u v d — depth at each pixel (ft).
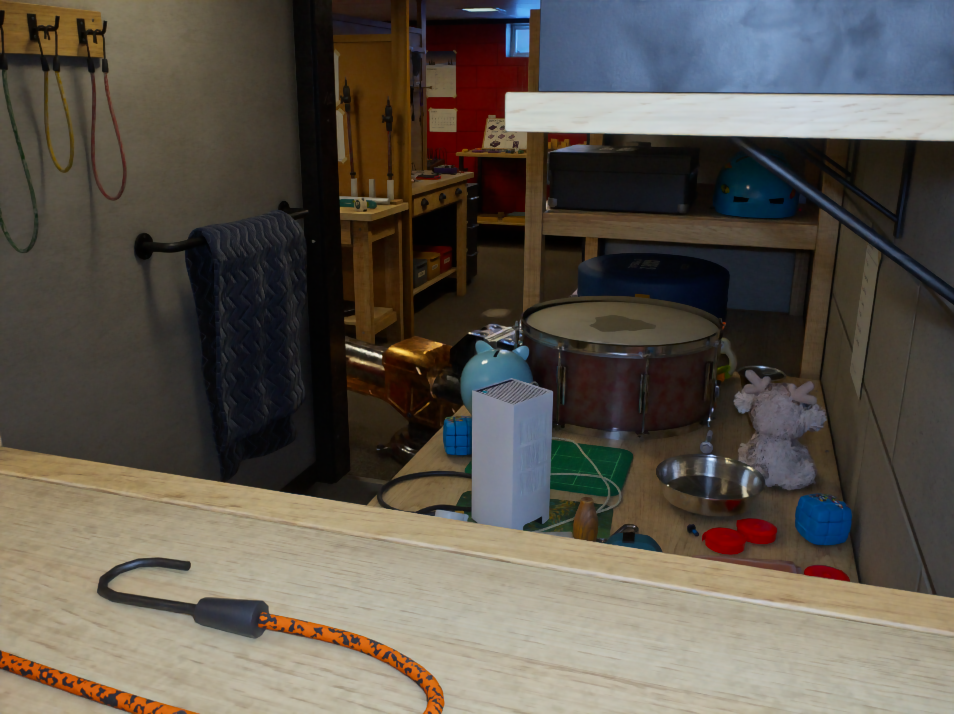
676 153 6.020
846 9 1.238
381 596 1.229
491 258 24.643
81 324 6.576
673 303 5.560
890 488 2.994
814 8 1.250
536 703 1.015
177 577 1.274
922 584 2.387
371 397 13.469
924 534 2.424
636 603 1.215
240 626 1.118
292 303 8.697
